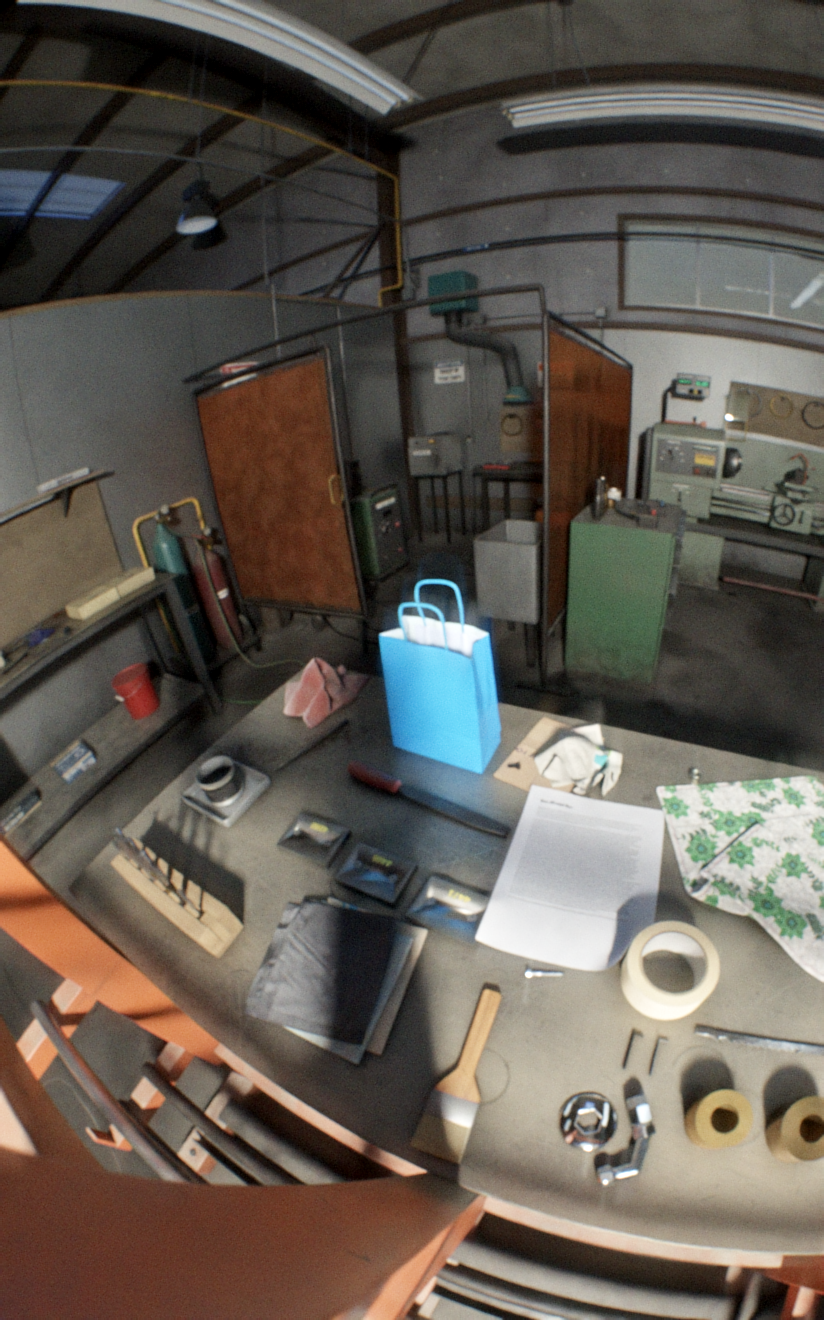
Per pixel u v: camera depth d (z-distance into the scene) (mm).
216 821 677
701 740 2162
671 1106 358
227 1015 430
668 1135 333
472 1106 365
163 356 1855
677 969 488
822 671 2649
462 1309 506
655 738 832
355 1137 678
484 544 2338
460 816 688
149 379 1844
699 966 466
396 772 779
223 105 1280
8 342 956
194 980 460
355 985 470
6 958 1068
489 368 3898
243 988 463
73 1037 924
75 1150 80
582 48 1167
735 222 2269
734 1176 283
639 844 644
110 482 1883
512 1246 657
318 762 801
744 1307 399
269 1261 68
